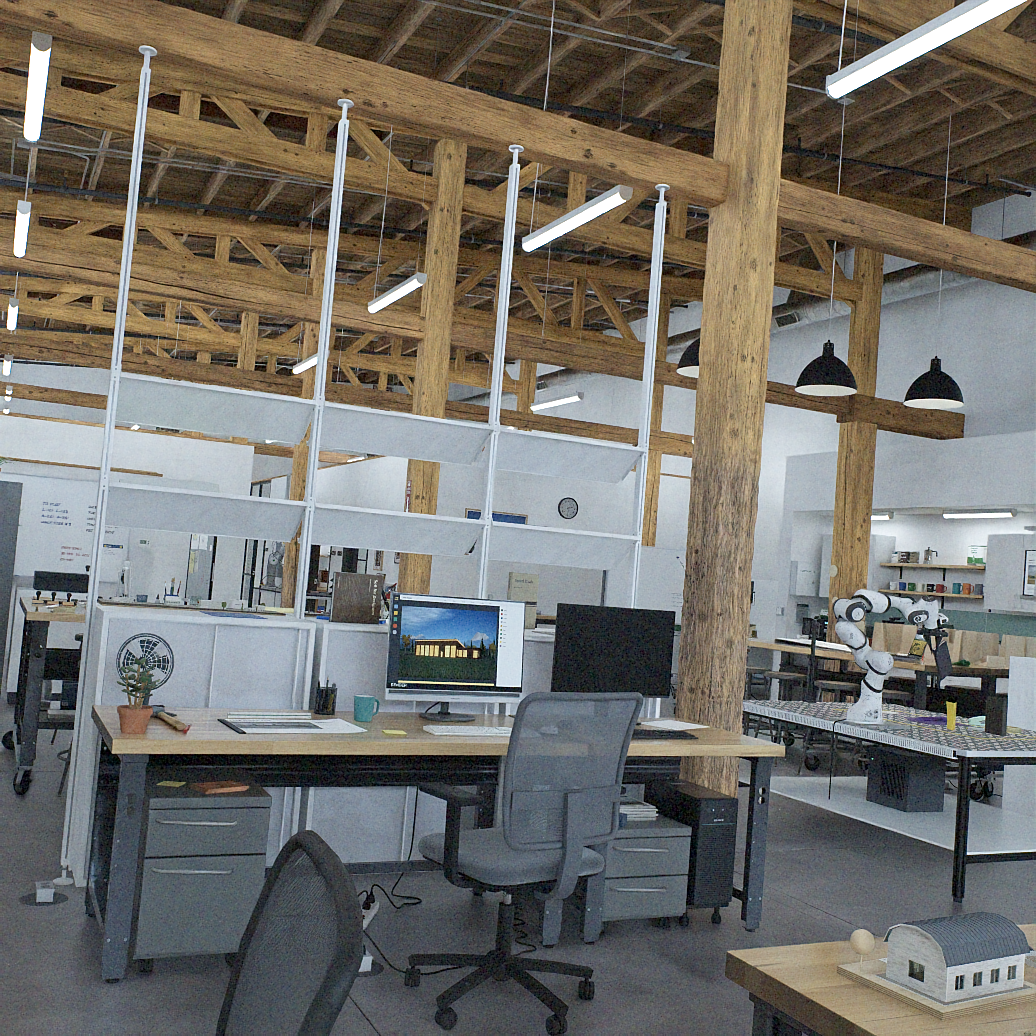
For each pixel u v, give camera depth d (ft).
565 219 21.480
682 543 52.945
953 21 13.044
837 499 39.701
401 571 32.318
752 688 51.146
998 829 19.112
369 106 16.351
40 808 18.262
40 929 12.592
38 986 10.982
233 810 11.747
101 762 13.196
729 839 14.738
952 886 17.081
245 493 54.119
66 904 13.533
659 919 14.524
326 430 16.375
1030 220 39.636
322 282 45.363
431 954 11.843
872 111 32.736
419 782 14.927
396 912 14.265
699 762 18.233
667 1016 11.516
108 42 14.937
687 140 36.804
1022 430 39.071
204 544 49.291
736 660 18.483
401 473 51.833
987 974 5.582
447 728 13.449
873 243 20.682
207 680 14.139
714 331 19.012
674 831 14.328
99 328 68.420
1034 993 5.667
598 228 35.004
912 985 5.580
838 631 19.420
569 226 21.439
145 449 52.134
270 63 15.693
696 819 14.600
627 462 18.415
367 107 16.372
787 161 38.604
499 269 49.204
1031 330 39.138
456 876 10.906
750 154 18.769
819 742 28.770
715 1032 11.197
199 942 11.574
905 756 20.143
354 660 14.982
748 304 18.705
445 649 14.641
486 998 11.608
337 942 3.188
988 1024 5.288
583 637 15.595
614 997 11.928
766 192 18.896
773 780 22.359
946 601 40.402
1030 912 16.755
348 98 16.183
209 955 12.205
